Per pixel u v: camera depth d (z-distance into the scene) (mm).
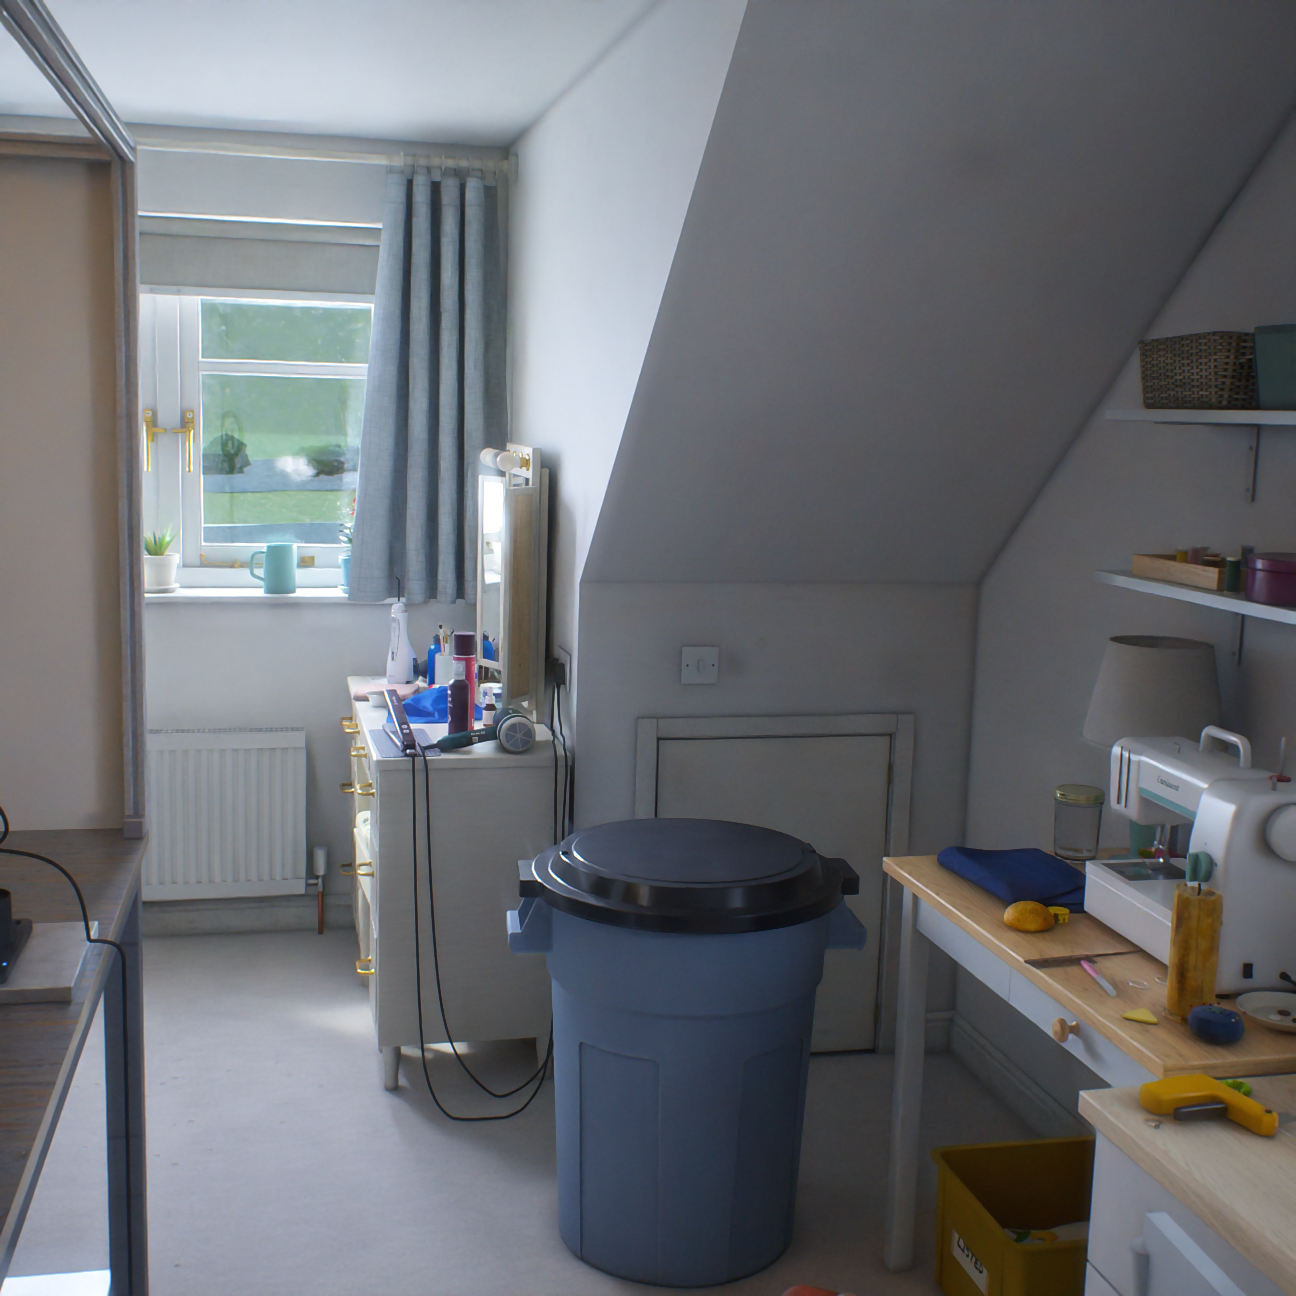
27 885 2019
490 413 4478
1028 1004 2381
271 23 3070
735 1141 2778
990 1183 2870
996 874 2646
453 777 3496
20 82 3732
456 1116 3469
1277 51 2500
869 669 3727
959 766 3817
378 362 4315
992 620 3695
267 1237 2946
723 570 3568
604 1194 2831
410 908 3517
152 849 4443
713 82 2472
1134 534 3093
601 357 3291
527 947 2847
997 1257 2590
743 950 2701
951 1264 2779
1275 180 2657
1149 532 3041
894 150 2574
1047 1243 2531
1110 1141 1863
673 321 2852
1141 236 2818
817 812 3753
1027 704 3529
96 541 2233
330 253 4477
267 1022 3960
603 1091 2797
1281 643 2650
